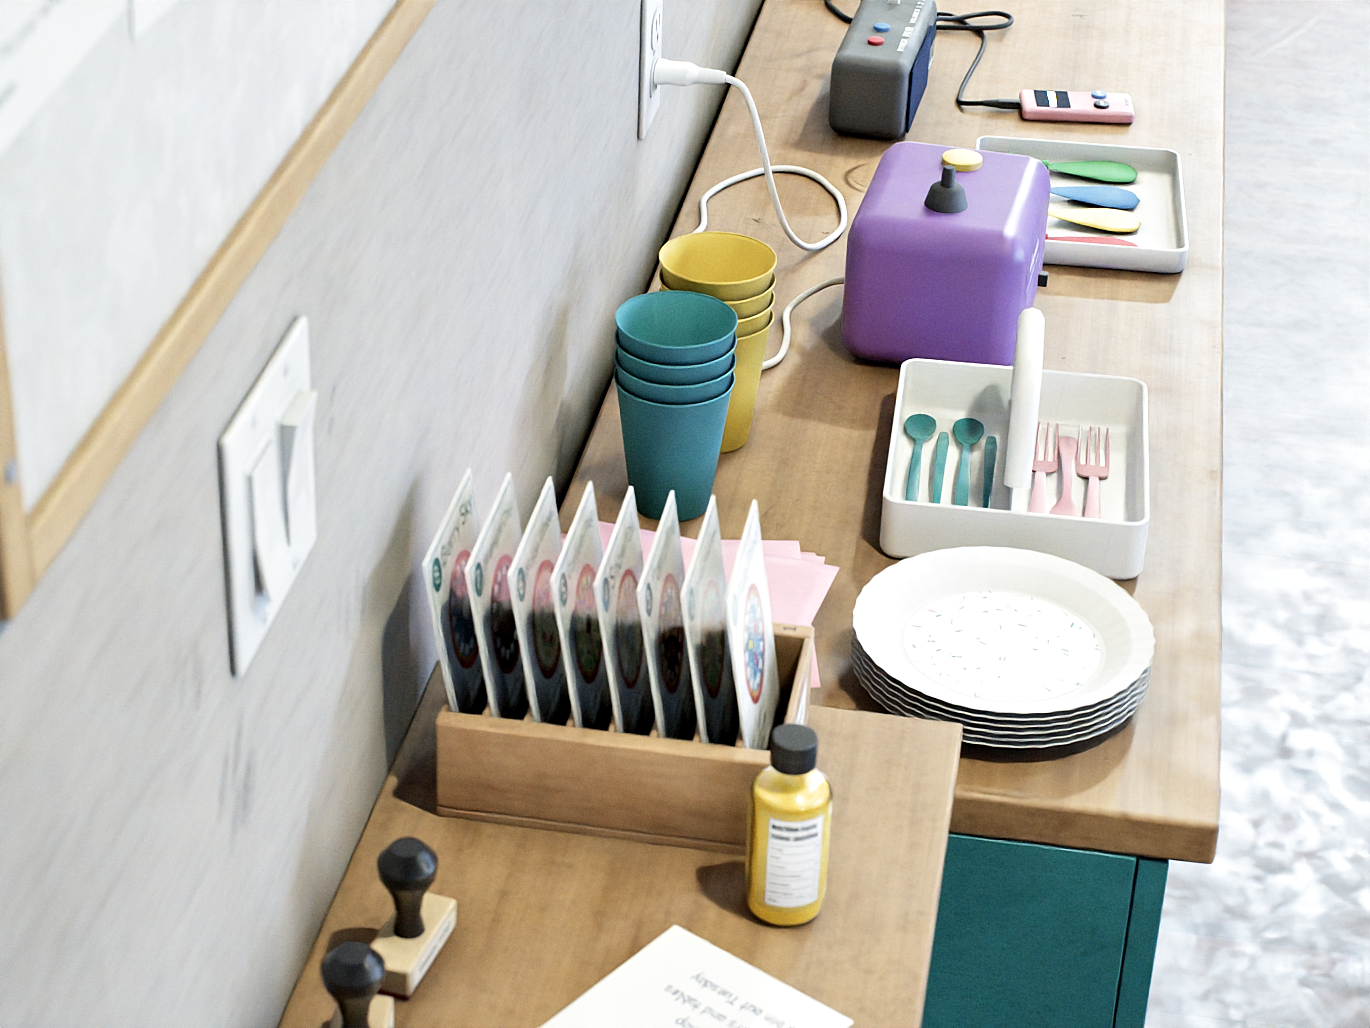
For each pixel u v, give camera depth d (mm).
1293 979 2804
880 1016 1356
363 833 1466
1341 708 3214
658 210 2259
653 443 1821
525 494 1822
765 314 1890
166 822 1125
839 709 1575
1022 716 1622
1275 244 4270
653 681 1433
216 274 1056
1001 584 1753
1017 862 1630
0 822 939
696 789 1443
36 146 875
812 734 1373
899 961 1391
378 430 1405
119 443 967
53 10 874
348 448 1349
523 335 1754
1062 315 2134
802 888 1396
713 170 2343
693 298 1841
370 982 1271
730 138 2401
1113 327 2120
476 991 1362
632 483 1857
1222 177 2365
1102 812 1603
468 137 1533
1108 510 1881
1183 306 2154
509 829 1472
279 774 1290
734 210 2277
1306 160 4545
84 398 944
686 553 1787
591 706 1484
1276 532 3544
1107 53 2595
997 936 1659
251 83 1092
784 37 2605
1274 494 3625
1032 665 1681
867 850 1466
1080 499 1892
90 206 929
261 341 1181
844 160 2369
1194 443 1971
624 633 1467
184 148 1019
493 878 1437
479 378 1635
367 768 1464
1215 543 1856
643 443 1825
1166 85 2534
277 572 1200
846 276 2023
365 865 1443
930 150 2101
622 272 2113
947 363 1967
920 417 1971
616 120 2009
